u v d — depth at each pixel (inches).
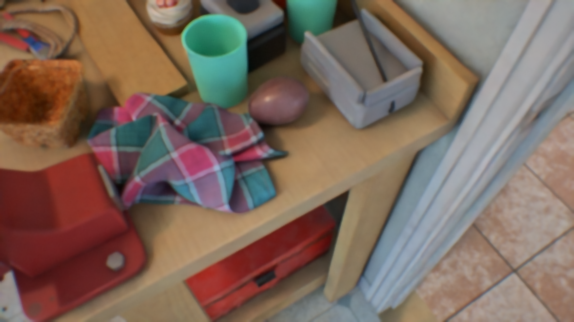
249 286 40.09
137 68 23.45
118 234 18.36
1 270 13.87
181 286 23.05
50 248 16.50
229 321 42.78
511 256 54.72
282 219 20.34
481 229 56.70
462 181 25.65
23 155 21.26
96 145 19.91
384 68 21.95
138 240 18.38
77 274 17.54
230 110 22.90
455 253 54.90
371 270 47.14
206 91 21.92
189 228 19.29
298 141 21.87
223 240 19.01
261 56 23.65
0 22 25.34
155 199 19.97
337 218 49.44
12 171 16.52
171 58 24.90
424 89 23.34
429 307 51.26
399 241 36.11
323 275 45.39
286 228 40.14
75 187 17.11
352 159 21.33
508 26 18.49
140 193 19.82
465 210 28.89
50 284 17.31
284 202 20.03
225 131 21.60
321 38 23.07
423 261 36.70
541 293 52.20
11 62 21.16
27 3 27.48
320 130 22.25
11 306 50.73
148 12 25.26
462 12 20.38
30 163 21.02
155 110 21.62
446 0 20.92
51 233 15.91
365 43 22.90
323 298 51.74
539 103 18.79
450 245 34.91
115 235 18.24
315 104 23.17
